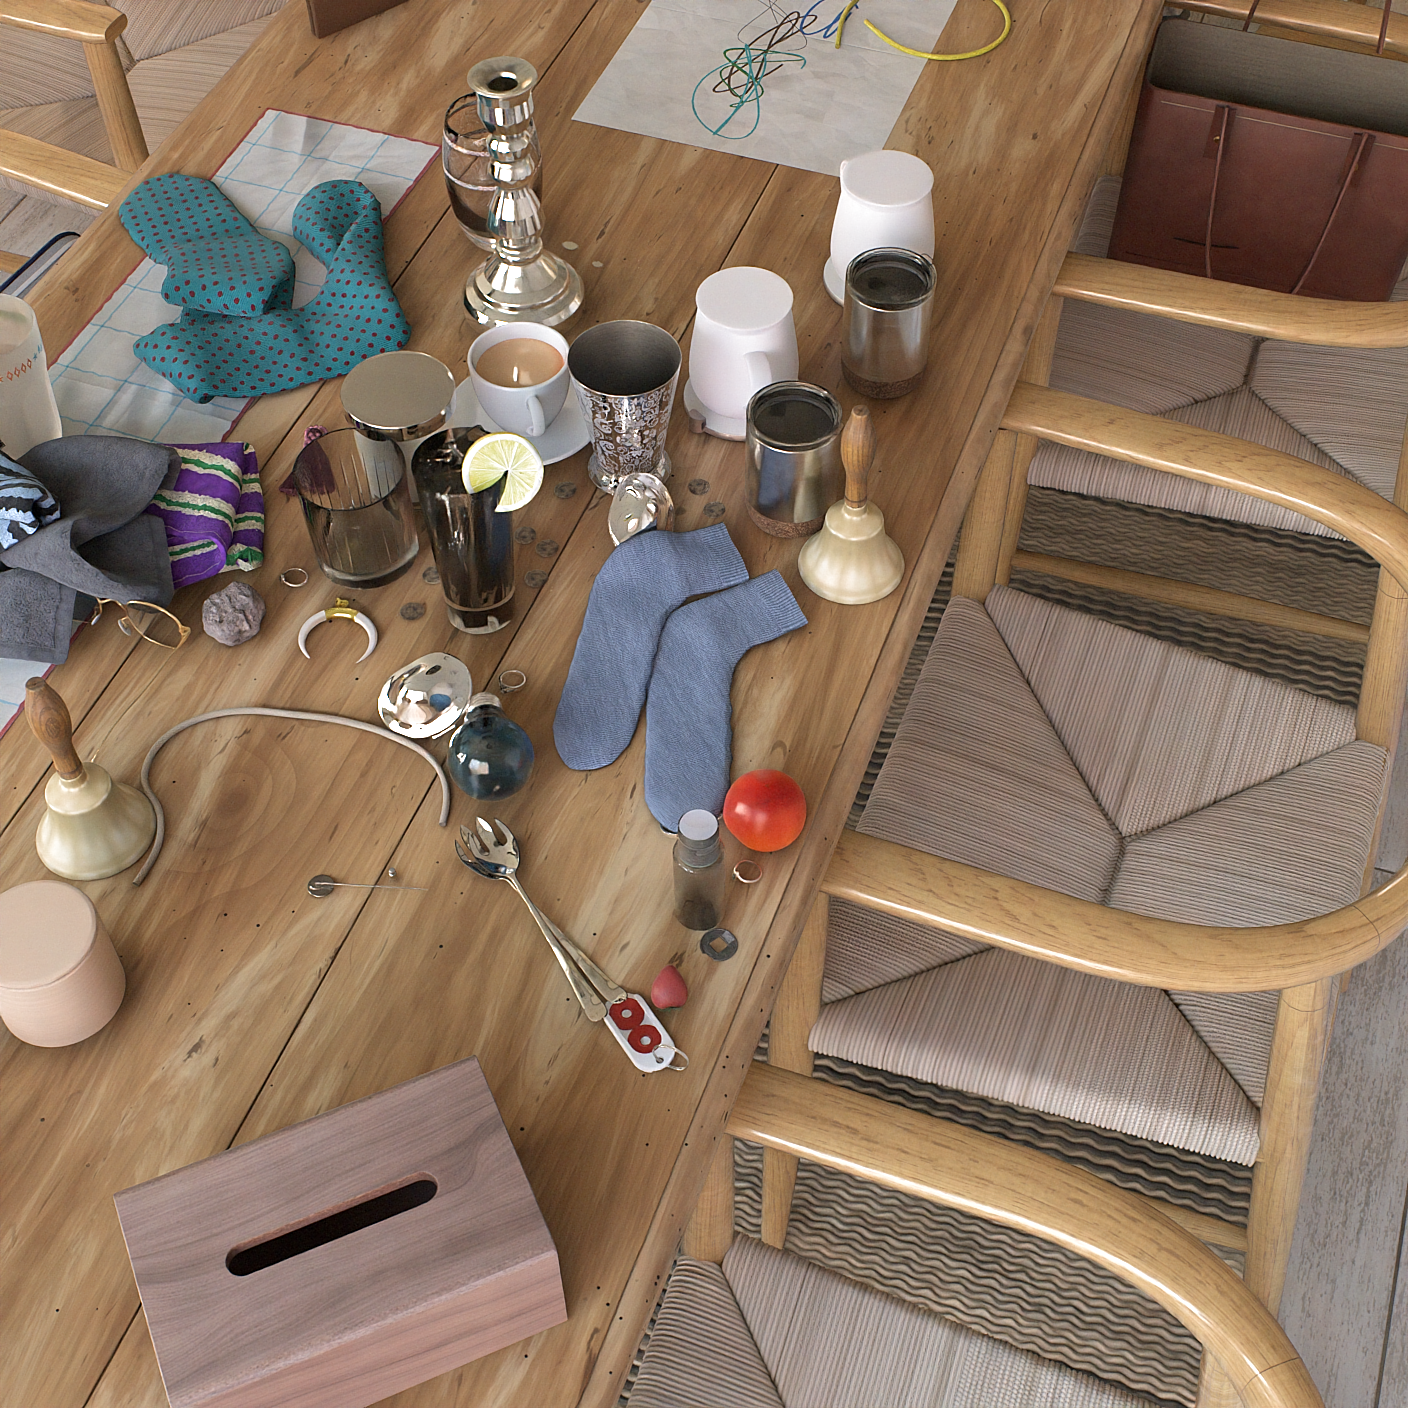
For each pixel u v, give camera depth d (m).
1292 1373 1.179
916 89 1.920
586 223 1.792
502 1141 1.111
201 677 1.456
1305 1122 1.511
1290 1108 1.496
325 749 1.414
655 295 1.728
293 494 1.573
